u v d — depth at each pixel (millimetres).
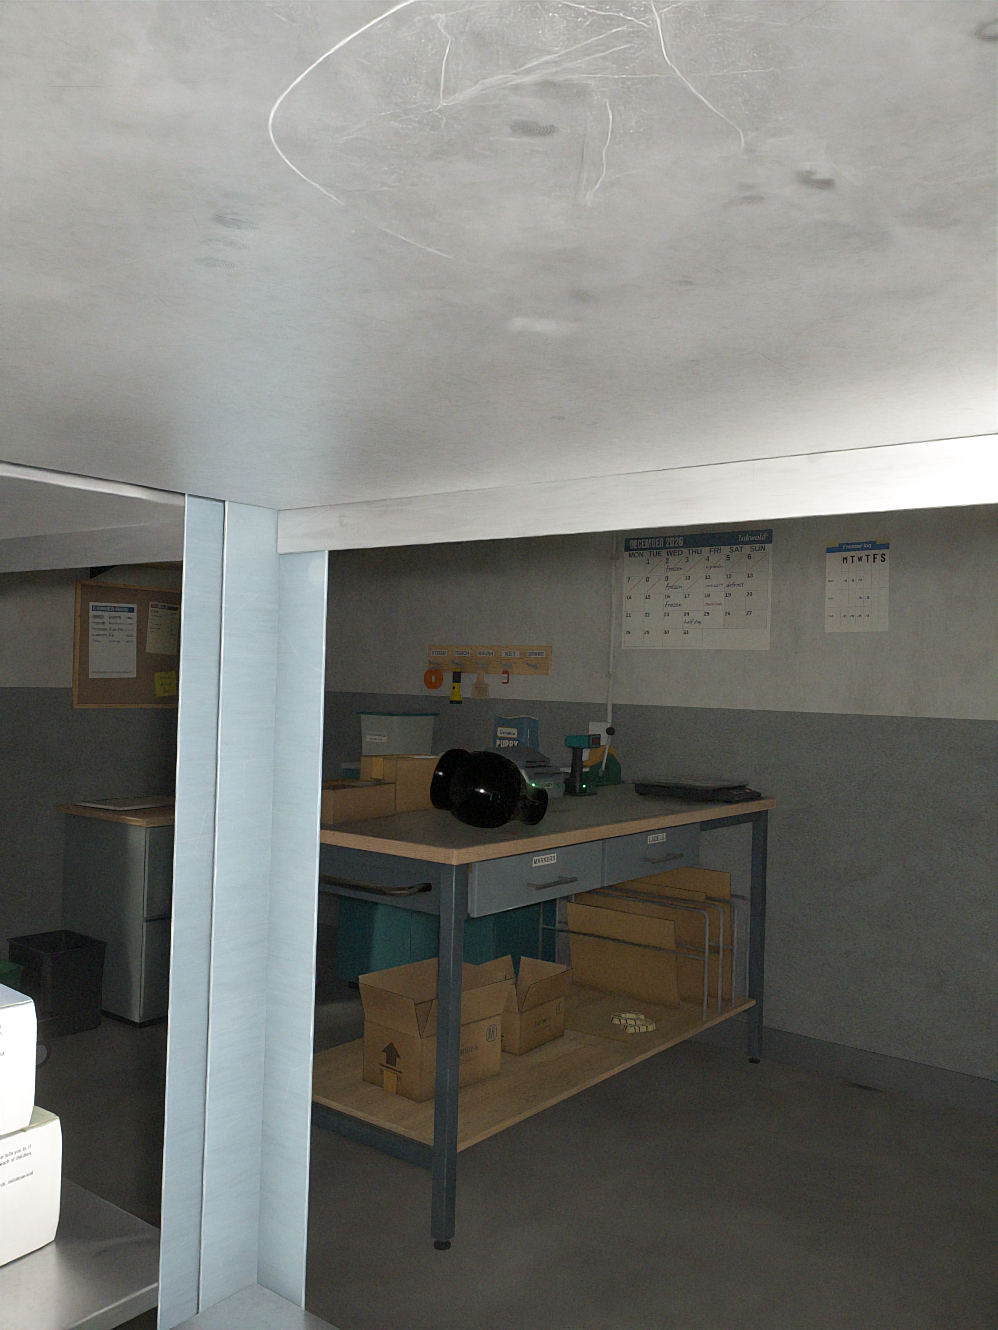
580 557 4330
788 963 3766
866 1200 2787
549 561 4421
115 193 191
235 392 324
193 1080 564
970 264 212
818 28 137
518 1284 2353
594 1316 2245
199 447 406
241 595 542
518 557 4518
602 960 3774
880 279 220
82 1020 3882
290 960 549
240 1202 549
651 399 318
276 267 223
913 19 135
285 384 313
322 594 541
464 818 2758
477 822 2748
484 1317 2230
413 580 4874
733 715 3912
